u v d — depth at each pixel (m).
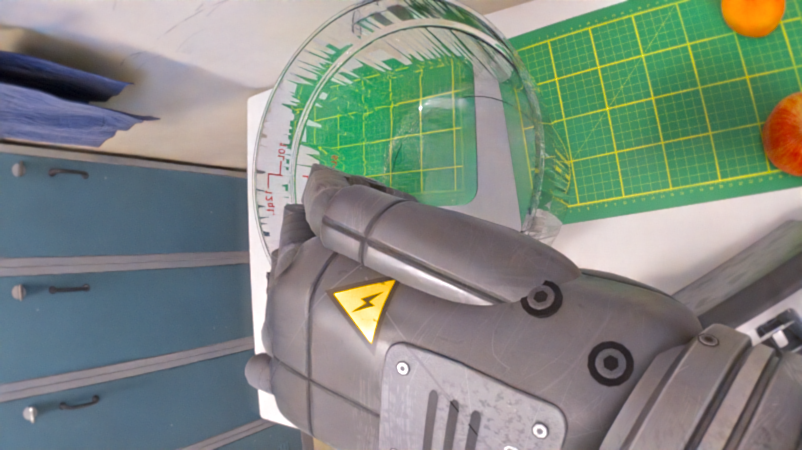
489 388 0.083
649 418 0.064
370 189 0.112
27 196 0.942
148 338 1.193
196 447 1.275
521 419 0.078
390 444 0.100
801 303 0.240
